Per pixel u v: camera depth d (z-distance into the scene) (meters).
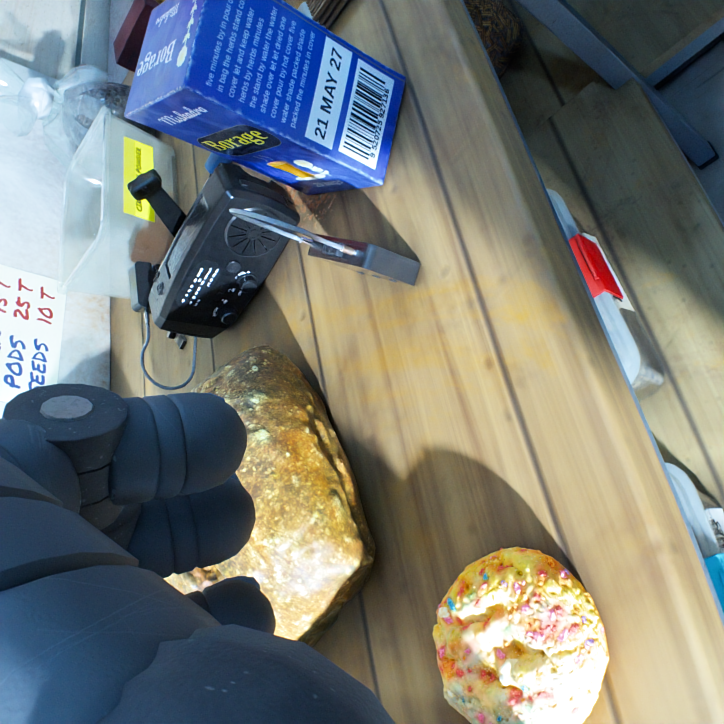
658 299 0.835
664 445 0.795
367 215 0.382
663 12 1.008
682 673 0.207
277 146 0.347
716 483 0.741
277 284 0.446
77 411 0.110
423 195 0.348
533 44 1.210
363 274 0.375
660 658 0.213
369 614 0.321
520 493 0.268
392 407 0.335
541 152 1.025
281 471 0.305
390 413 0.336
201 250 0.414
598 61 0.888
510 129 0.333
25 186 0.701
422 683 0.288
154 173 0.412
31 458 0.098
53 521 0.051
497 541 0.272
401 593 0.307
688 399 0.783
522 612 0.233
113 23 0.934
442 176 0.339
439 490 0.301
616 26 1.074
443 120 0.347
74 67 0.870
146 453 0.112
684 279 0.814
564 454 0.256
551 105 1.151
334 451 0.336
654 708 0.211
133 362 0.620
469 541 0.283
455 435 0.300
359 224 0.387
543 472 0.261
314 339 0.400
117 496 0.112
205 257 0.419
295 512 0.295
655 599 0.219
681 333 0.805
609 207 0.915
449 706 0.274
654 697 0.212
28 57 0.822
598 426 0.247
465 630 0.250
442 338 0.317
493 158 0.314
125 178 0.568
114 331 0.676
